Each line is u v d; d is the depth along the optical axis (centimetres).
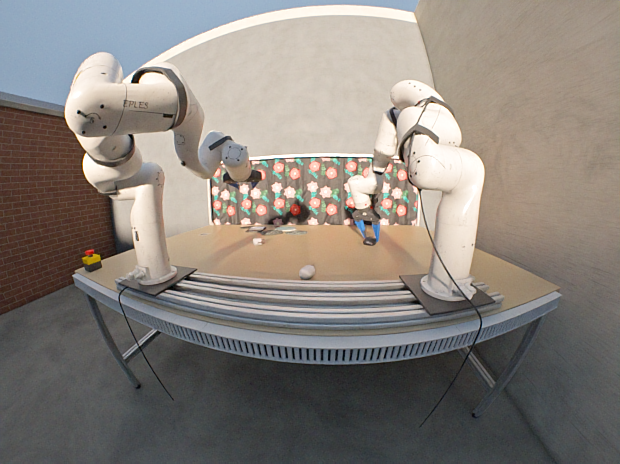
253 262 66.8
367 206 79.6
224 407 59.3
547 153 39.5
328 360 28.4
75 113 8.2
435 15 81.2
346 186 145.7
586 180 21.7
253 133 155.6
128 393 44.7
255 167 147.4
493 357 63.4
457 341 26.2
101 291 32.3
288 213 151.8
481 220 95.4
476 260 59.4
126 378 52.8
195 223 177.0
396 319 30.4
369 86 137.7
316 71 139.6
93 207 160.7
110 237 194.3
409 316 30.1
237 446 40.3
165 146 166.6
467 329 26.2
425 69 126.6
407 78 131.5
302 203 148.8
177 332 30.0
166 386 60.5
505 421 28.4
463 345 26.4
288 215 152.1
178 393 59.2
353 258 71.0
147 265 36.5
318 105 145.8
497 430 26.7
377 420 54.9
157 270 38.4
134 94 13.5
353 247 86.0
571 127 23.2
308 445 44.9
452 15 63.4
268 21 130.6
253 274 56.3
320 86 142.2
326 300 37.1
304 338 29.8
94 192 160.4
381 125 58.2
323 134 150.0
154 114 18.0
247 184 151.1
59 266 99.1
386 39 124.6
